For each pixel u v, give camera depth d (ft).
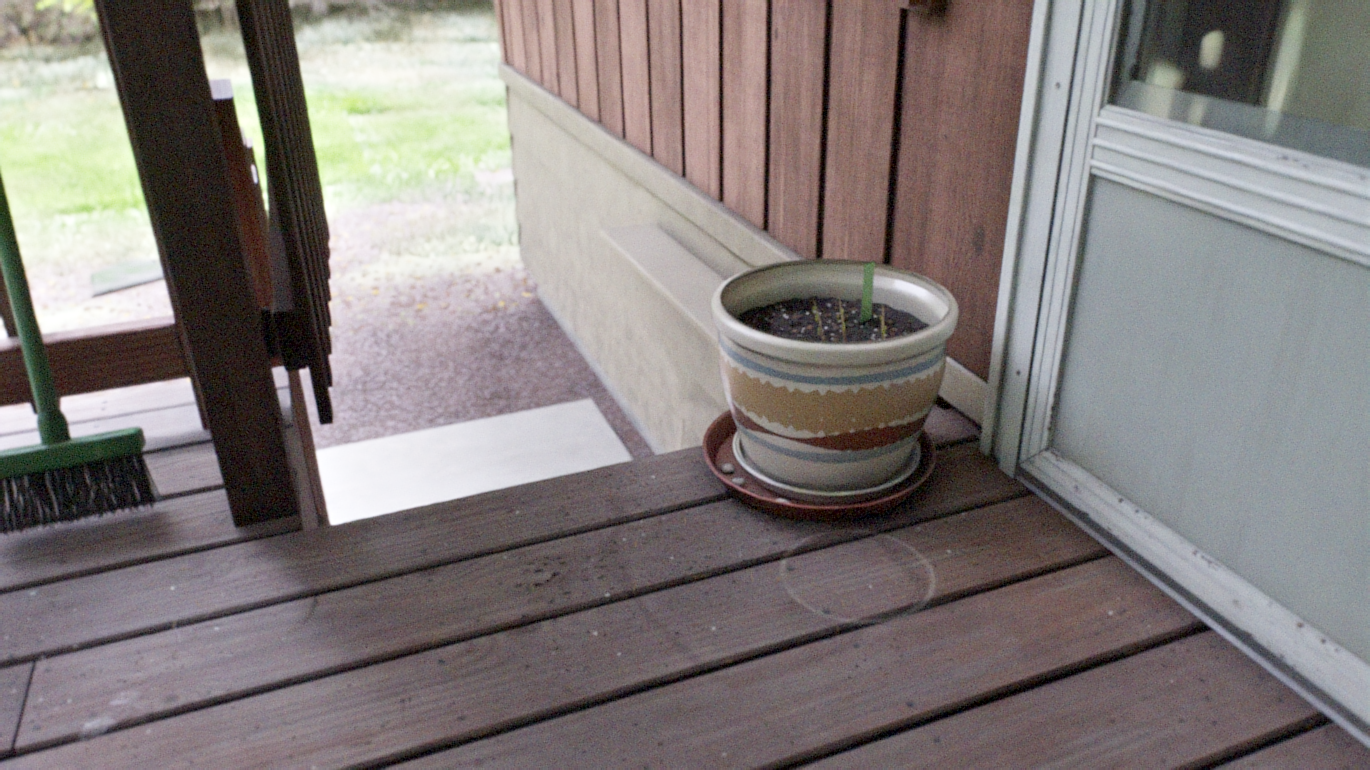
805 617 3.687
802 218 6.178
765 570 3.941
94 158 22.249
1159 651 3.493
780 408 4.077
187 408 5.253
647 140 8.572
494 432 10.939
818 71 5.679
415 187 19.857
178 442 4.934
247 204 5.503
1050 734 3.167
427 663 3.504
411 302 14.547
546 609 3.751
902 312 4.620
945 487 4.445
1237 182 3.160
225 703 3.389
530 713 3.287
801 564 3.971
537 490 4.483
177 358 4.858
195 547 4.150
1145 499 3.813
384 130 24.448
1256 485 3.334
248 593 3.868
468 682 3.417
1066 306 3.989
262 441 4.157
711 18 6.906
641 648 3.553
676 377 8.944
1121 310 3.756
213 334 3.915
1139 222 3.600
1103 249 3.786
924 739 3.158
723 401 6.736
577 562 4.006
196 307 3.852
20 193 19.536
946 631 3.604
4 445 4.937
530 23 11.612
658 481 4.531
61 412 4.190
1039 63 3.894
